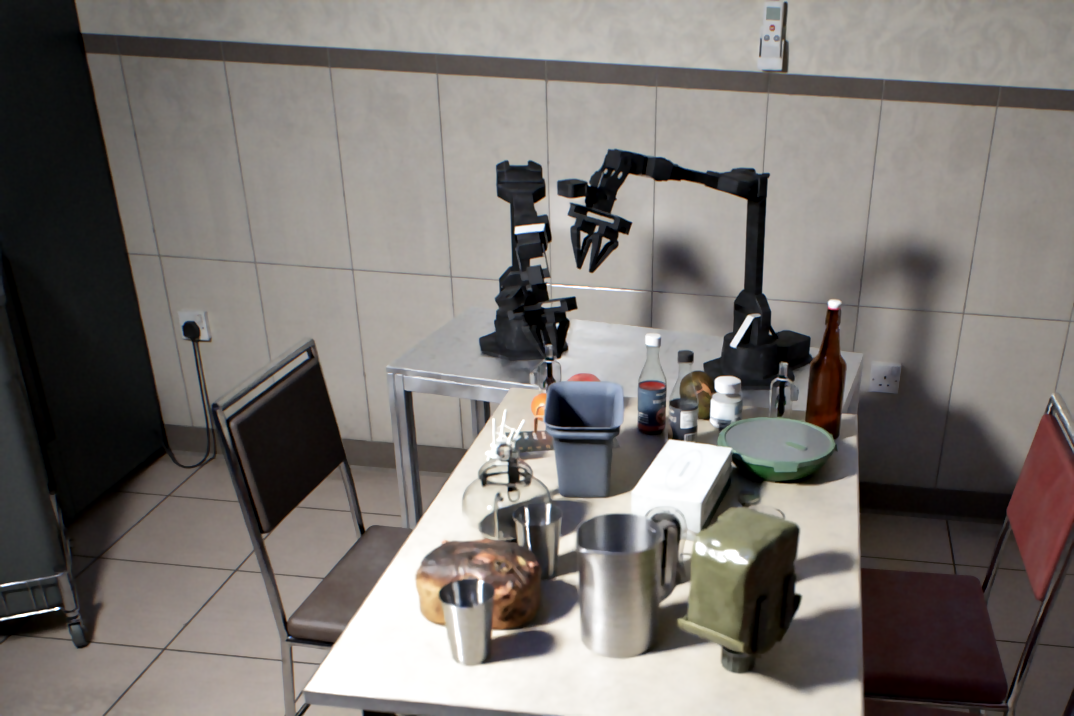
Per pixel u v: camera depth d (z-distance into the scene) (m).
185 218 3.454
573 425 2.119
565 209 3.318
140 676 2.793
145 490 3.628
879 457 3.601
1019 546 2.166
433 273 3.457
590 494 2.007
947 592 2.353
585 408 2.105
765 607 1.484
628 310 3.450
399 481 2.805
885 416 3.531
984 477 3.597
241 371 3.689
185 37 3.192
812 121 3.127
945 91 3.054
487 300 3.481
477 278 3.450
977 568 3.413
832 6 2.981
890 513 3.688
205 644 2.920
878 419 3.538
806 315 3.399
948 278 3.300
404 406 2.697
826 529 1.950
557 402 2.070
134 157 3.377
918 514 3.682
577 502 1.999
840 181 3.198
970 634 2.221
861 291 3.345
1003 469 3.577
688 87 3.117
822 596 1.762
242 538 3.391
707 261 3.350
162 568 3.228
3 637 2.911
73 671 2.800
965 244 3.247
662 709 1.503
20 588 2.760
